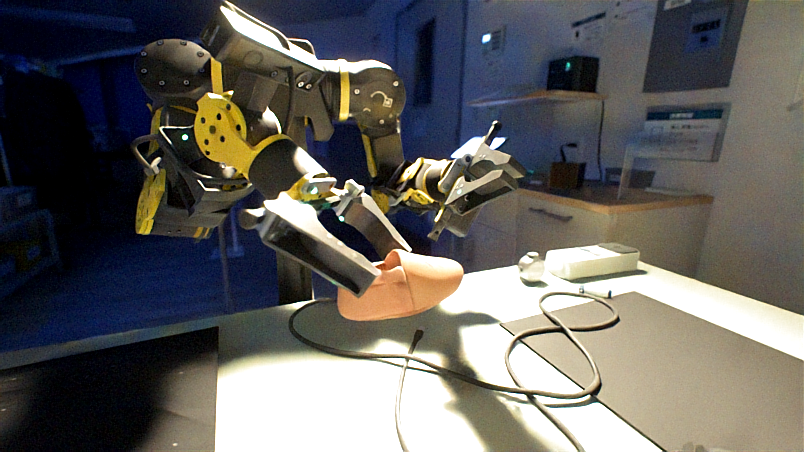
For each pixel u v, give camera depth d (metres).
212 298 2.319
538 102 1.477
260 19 4.111
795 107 0.890
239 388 0.377
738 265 1.021
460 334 0.485
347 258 0.251
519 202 1.182
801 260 0.902
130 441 0.278
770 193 0.946
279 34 0.305
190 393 0.332
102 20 4.121
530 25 1.679
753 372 0.410
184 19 4.157
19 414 0.303
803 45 0.870
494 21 1.912
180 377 0.352
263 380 0.389
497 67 1.917
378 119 0.605
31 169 2.634
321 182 0.301
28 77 2.518
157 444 0.277
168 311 2.144
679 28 1.054
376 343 0.461
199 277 2.648
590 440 0.319
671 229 1.002
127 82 5.981
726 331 0.496
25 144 2.590
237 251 3.198
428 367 0.416
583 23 1.419
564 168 1.130
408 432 0.325
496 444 0.313
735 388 0.383
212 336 0.427
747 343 0.468
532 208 1.076
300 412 0.346
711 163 1.062
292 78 0.317
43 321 2.011
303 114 0.547
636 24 1.232
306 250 0.266
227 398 0.362
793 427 0.332
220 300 2.294
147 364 0.370
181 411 0.310
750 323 0.527
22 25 4.508
